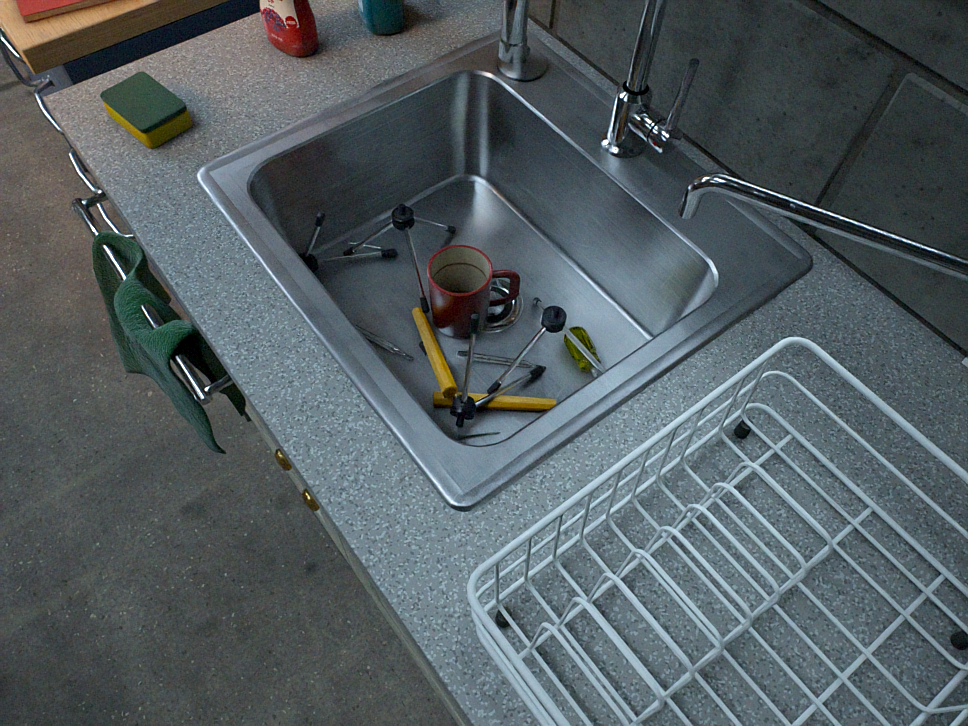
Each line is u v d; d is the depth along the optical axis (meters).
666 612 0.631
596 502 0.602
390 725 1.407
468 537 0.662
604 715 0.588
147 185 0.880
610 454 0.707
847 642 0.621
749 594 0.640
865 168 0.757
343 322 0.779
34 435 1.710
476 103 1.033
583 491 0.553
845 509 0.682
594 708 0.591
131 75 0.983
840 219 0.562
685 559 0.632
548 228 1.058
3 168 2.151
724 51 0.823
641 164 0.908
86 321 1.877
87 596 1.522
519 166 1.043
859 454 0.711
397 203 1.092
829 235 0.836
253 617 1.506
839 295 0.811
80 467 1.670
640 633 0.622
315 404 0.730
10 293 1.919
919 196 0.725
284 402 0.730
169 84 0.975
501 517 0.673
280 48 1.006
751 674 0.606
